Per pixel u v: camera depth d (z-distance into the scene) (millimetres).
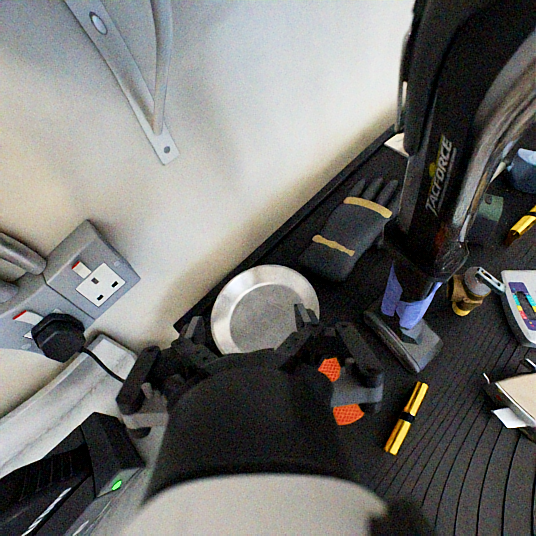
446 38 103
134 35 239
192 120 330
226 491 55
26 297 252
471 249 394
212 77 316
